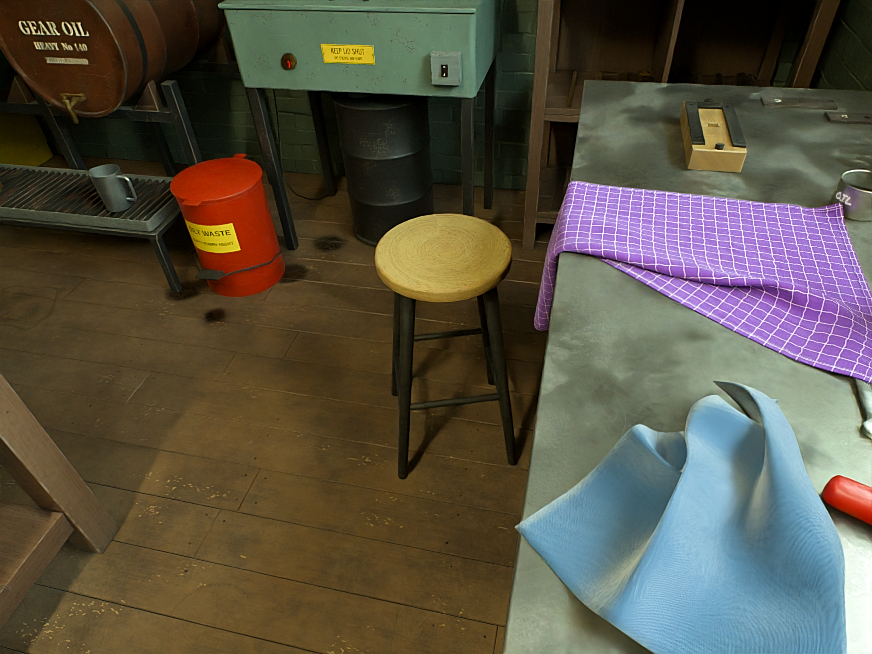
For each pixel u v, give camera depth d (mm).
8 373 1965
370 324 2078
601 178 941
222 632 1320
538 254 2352
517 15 2260
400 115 2072
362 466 1635
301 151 2871
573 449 556
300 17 1799
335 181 2872
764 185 905
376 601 1358
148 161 3126
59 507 1325
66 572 1439
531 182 2182
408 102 2068
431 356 1946
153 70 2116
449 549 1444
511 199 2679
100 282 2328
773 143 1009
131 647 1304
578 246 782
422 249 1313
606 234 806
